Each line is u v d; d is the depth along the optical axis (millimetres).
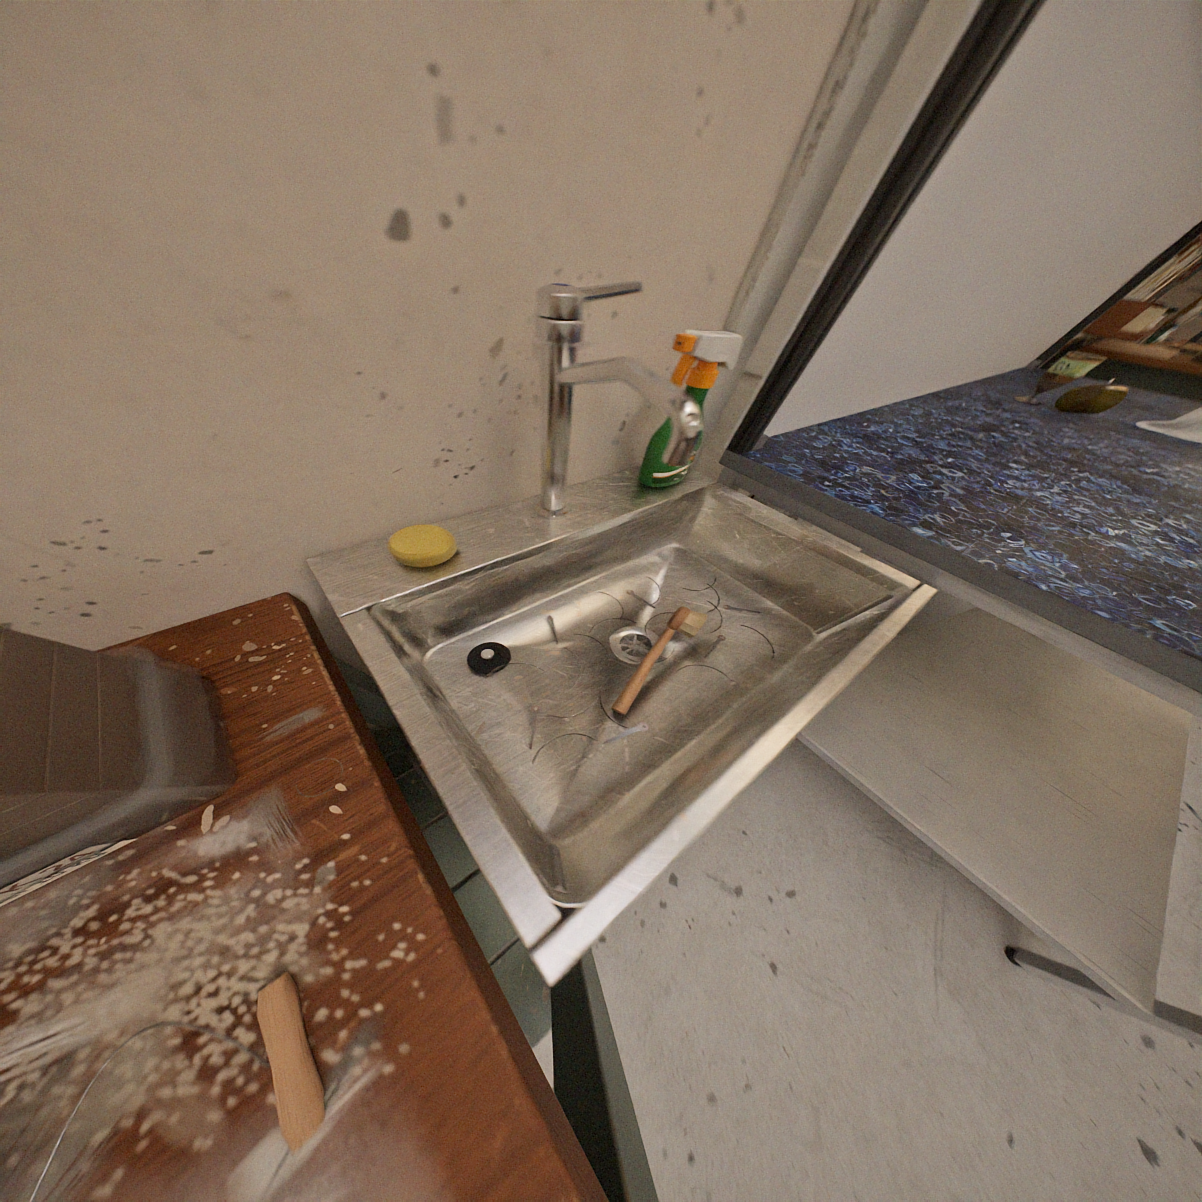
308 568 376
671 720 420
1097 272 859
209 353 211
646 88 223
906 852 851
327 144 176
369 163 188
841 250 347
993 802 759
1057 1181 556
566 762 377
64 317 174
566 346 263
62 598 271
